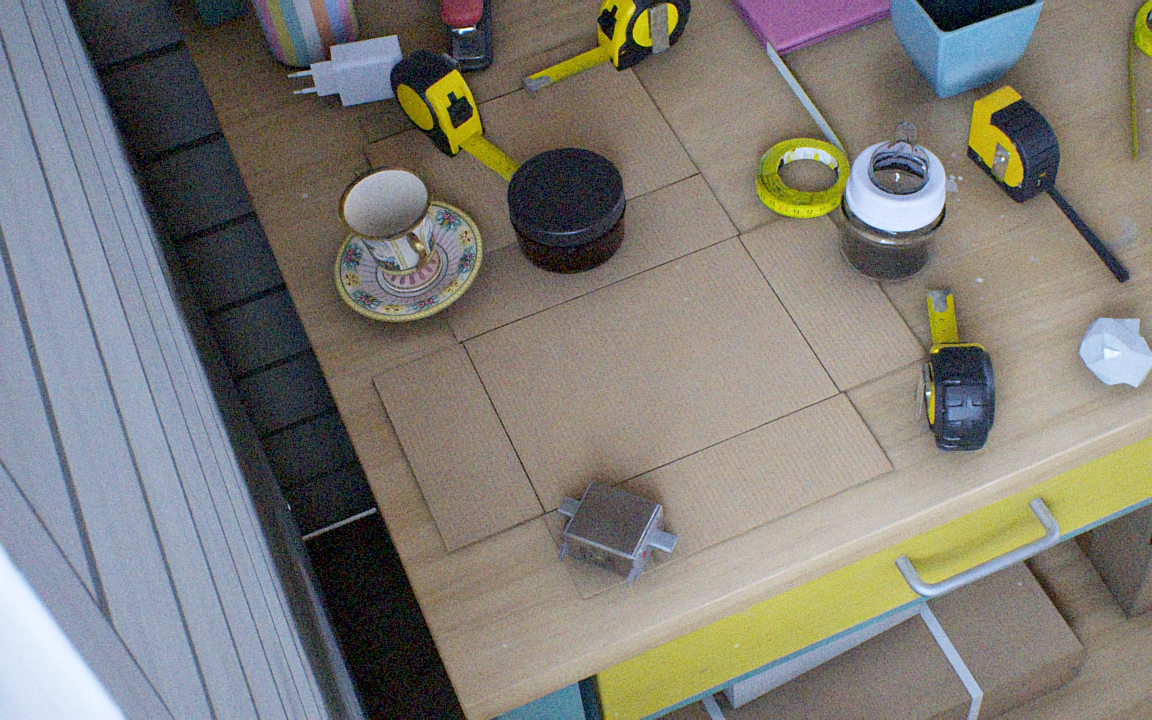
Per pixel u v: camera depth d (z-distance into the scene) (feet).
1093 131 4.212
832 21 4.462
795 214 4.101
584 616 3.526
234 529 2.850
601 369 3.892
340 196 4.304
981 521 3.963
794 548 3.579
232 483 3.354
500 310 4.022
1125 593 5.977
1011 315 3.895
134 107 5.098
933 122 4.278
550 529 3.648
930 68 4.190
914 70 4.394
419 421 3.849
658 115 4.363
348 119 4.468
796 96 4.375
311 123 4.471
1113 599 6.095
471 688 3.450
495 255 4.127
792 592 3.840
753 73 4.439
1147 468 4.120
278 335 6.129
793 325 3.920
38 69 2.521
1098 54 4.370
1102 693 5.885
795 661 5.606
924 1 4.318
